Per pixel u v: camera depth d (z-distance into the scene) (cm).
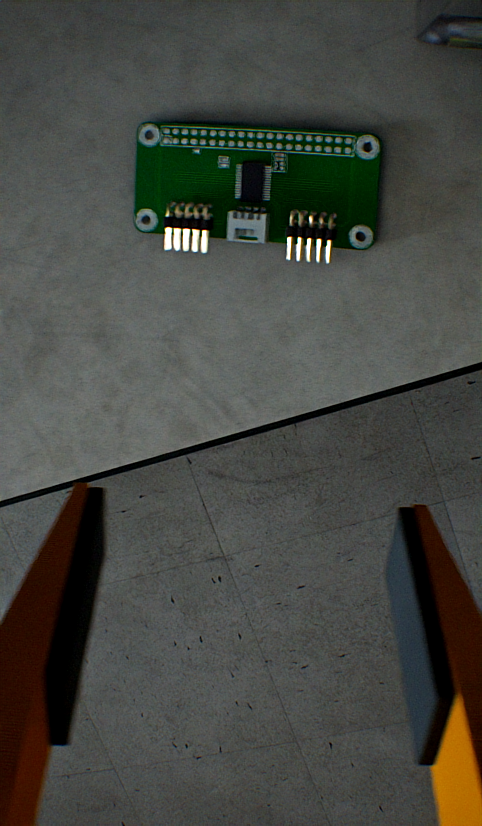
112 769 145.5
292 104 24.2
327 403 26.2
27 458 29.1
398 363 25.4
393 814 134.9
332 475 122.7
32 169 26.5
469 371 25.1
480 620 9.9
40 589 9.9
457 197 23.8
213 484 127.3
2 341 28.2
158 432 27.7
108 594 136.3
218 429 27.2
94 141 25.8
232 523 128.2
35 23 25.2
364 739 132.5
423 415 117.6
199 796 142.7
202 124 24.7
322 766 135.5
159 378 27.2
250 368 26.5
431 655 9.5
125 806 147.0
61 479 29.0
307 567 127.2
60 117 25.8
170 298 26.5
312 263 25.2
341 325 25.5
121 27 24.7
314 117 24.1
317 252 25.1
